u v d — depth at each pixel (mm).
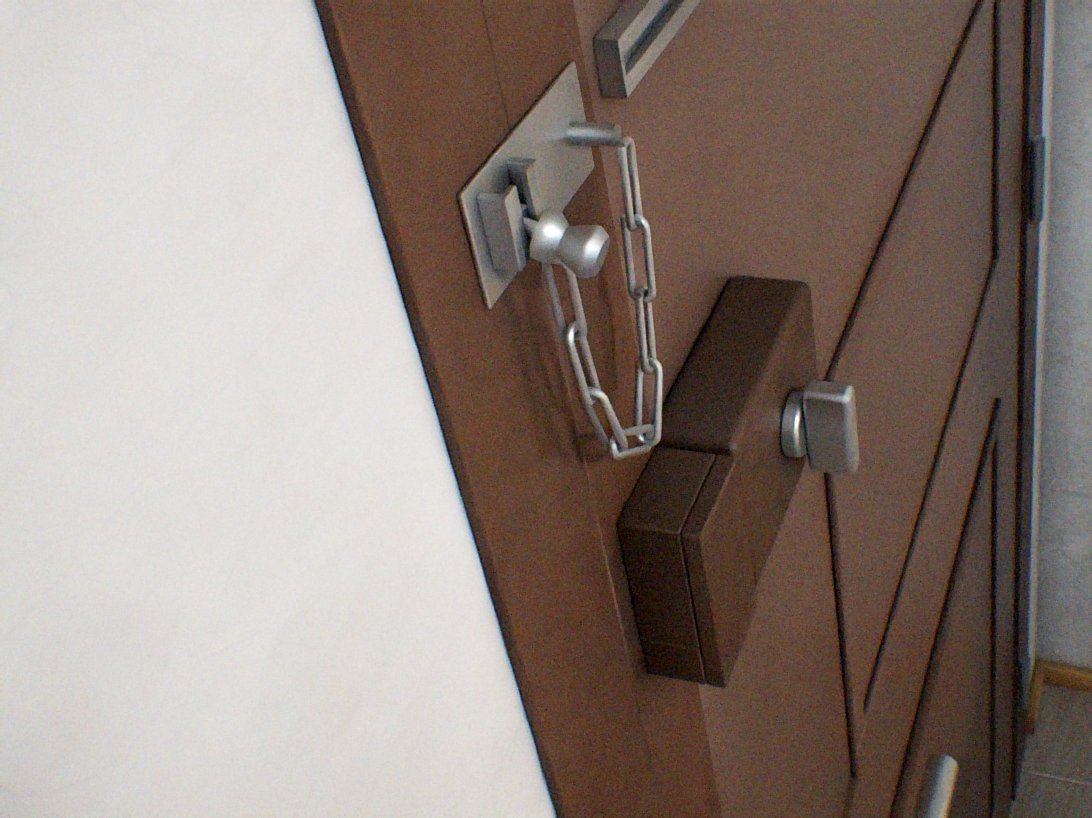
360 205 287
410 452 316
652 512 428
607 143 361
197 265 242
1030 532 1762
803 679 706
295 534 277
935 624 1114
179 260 238
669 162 458
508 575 360
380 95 283
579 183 375
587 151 377
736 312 507
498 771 376
